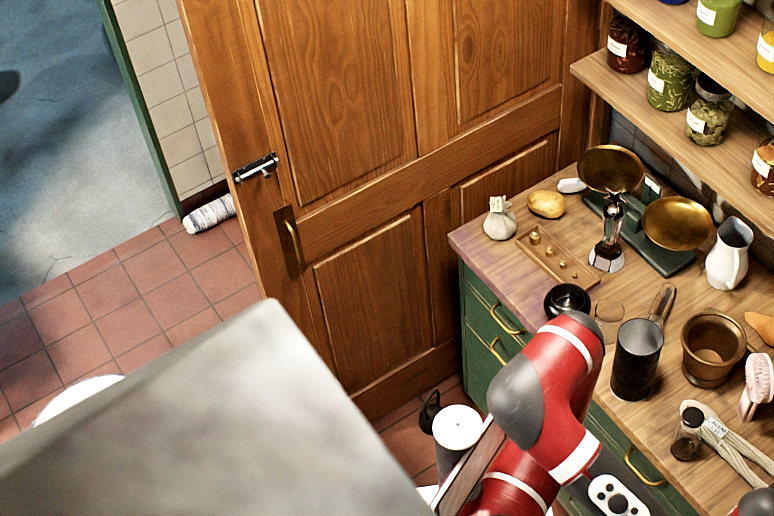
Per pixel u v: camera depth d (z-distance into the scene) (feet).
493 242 8.629
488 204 9.355
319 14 6.727
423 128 8.097
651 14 6.998
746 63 6.602
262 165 7.279
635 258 8.399
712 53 6.689
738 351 7.286
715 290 8.124
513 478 5.952
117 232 12.875
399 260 9.125
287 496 2.555
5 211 13.287
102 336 11.830
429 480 10.331
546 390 4.912
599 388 7.632
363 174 8.067
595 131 9.423
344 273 8.781
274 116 7.142
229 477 2.547
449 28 7.569
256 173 7.334
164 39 10.880
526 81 8.480
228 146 7.018
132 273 12.416
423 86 7.769
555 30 8.298
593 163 8.585
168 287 12.229
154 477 2.475
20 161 13.889
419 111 7.934
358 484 2.657
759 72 6.537
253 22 6.490
